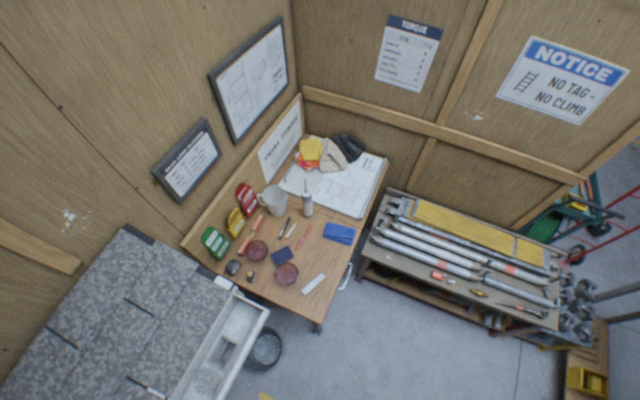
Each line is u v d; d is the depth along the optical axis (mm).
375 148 1548
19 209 453
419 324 1948
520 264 1486
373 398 1696
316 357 1827
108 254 662
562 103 919
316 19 1072
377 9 948
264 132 1273
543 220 1729
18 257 474
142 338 615
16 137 411
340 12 1011
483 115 1108
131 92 599
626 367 1733
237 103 981
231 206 1178
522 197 1365
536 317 1390
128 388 567
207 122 862
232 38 840
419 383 1742
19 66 377
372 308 2008
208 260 1153
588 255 2237
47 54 410
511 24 804
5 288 461
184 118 787
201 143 882
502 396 1685
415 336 1904
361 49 1103
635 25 640
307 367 1792
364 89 1259
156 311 648
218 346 761
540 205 1336
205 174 951
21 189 446
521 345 1858
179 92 733
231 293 727
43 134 454
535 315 1396
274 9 977
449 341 1884
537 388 1701
